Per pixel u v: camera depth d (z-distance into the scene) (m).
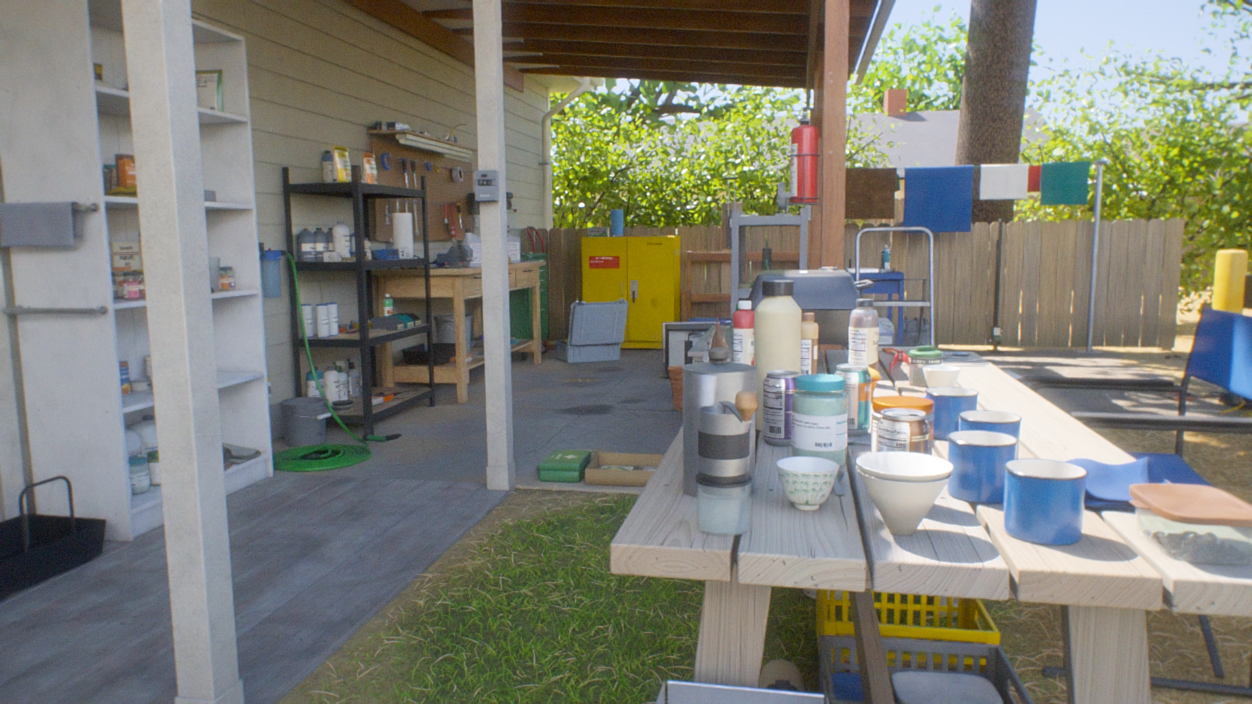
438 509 3.528
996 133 8.188
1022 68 8.028
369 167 5.354
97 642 2.388
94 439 3.164
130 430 3.524
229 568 1.922
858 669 2.013
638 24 6.219
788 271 2.448
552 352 8.380
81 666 2.253
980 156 8.297
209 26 3.580
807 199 3.465
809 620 2.458
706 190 10.279
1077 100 9.604
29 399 3.199
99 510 3.200
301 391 4.932
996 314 8.007
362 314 4.795
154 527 3.336
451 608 2.566
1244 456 4.240
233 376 3.865
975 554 0.960
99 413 3.145
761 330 1.552
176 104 1.739
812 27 4.971
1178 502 0.962
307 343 4.830
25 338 3.169
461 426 5.113
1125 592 0.900
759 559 0.971
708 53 7.264
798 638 2.382
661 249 8.179
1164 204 9.439
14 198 3.102
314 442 4.664
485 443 4.680
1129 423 2.033
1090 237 7.927
